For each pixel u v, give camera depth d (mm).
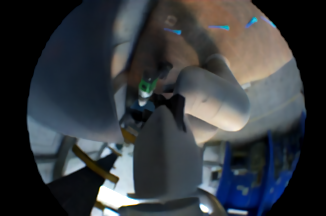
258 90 740
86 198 77
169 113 90
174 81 460
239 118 105
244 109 99
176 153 57
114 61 401
